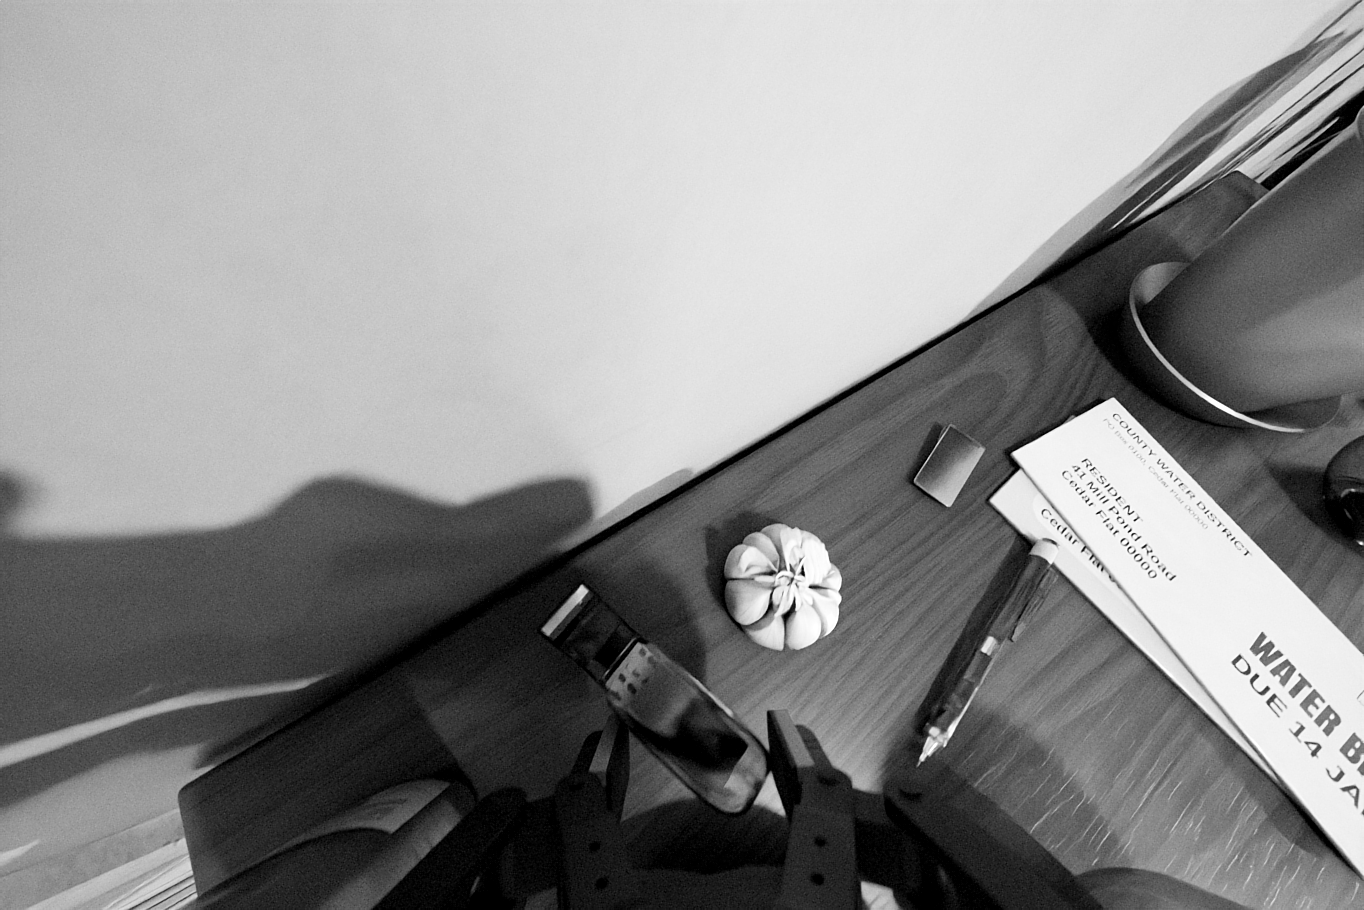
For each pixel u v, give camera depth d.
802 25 0.060
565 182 0.059
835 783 0.110
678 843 0.178
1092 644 0.231
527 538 0.176
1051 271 0.368
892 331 0.231
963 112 0.099
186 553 0.077
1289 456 0.299
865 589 0.229
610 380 0.110
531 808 0.113
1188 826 0.201
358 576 0.121
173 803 0.208
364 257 0.053
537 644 0.202
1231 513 0.275
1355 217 0.212
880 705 0.208
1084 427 0.282
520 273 0.068
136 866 0.202
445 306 0.065
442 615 0.200
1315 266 0.226
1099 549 0.247
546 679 0.197
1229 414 0.277
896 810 0.101
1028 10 0.083
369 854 0.113
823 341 0.180
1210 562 0.252
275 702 0.170
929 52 0.077
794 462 0.255
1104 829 0.197
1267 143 0.449
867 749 0.200
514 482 0.127
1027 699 0.216
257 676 0.139
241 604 0.100
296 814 0.169
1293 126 0.479
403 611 0.166
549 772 0.183
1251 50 0.178
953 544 0.245
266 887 0.102
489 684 0.194
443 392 0.080
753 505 0.241
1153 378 0.303
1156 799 0.204
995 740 0.207
